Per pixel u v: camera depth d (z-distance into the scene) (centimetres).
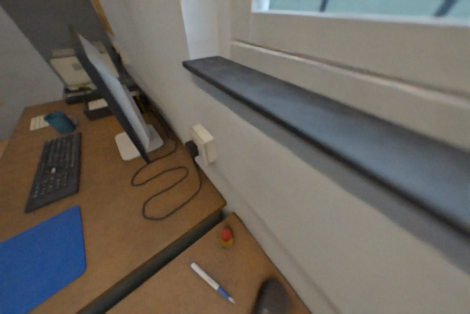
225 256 39.1
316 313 30.9
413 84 12.7
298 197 19.4
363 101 14.7
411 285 12.5
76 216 45.2
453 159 10.2
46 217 45.2
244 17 22.5
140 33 47.8
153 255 39.1
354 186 12.8
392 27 11.9
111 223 44.4
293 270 30.9
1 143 172.6
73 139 68.3
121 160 62.1
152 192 51.9
